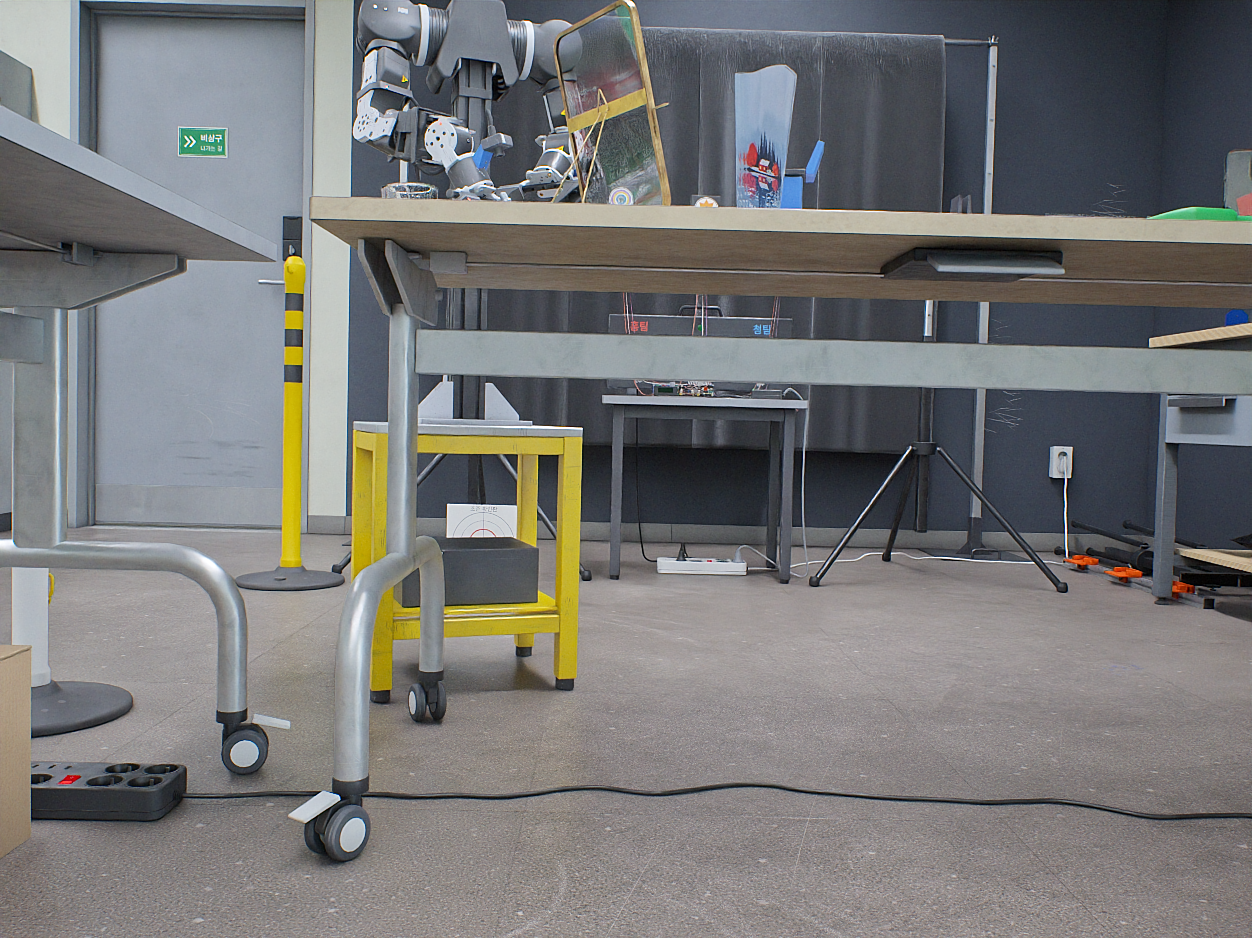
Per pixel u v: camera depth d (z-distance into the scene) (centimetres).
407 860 121.1
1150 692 207.8
